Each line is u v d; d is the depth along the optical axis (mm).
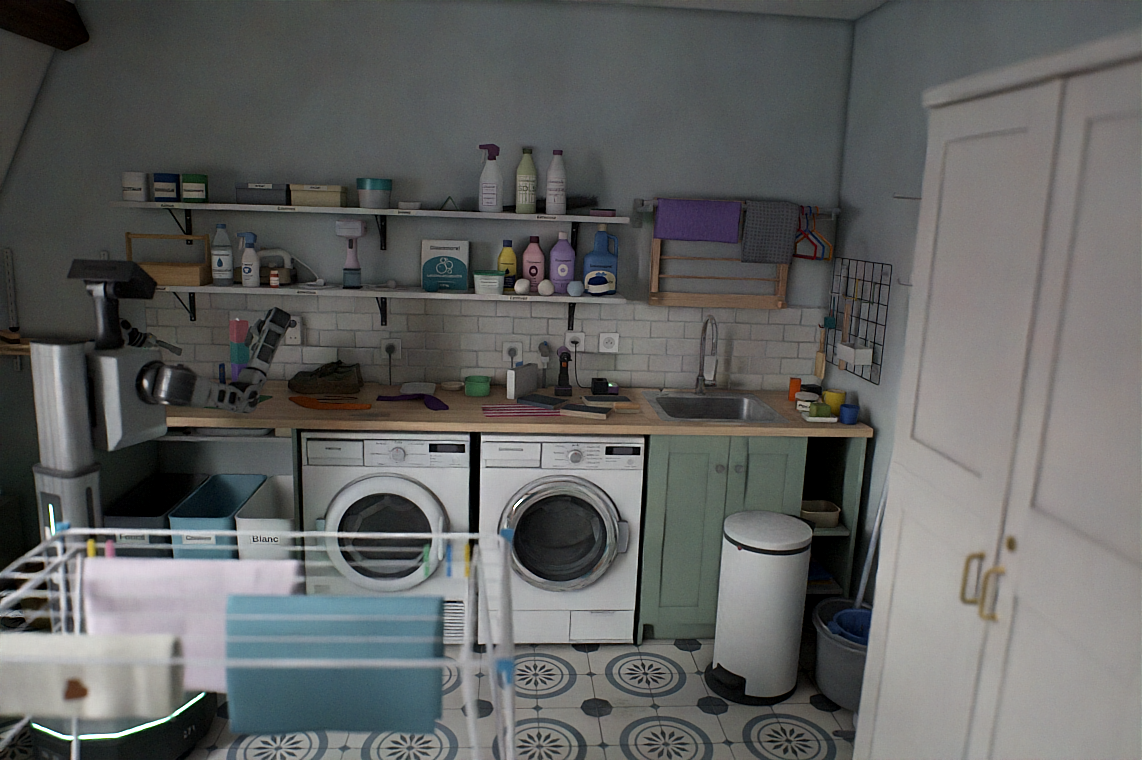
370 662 1307
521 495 2899
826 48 3315
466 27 3192
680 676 2900
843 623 2820
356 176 3271
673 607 3067
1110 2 1848
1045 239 1358
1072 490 1289
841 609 2985
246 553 2950
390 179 3140
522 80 3248
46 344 2043
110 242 3245
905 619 1826
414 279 3371
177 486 3378
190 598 1639
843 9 3143
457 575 2973
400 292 3131
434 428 2838
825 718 2673
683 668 2954
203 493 3246
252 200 3068
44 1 2824
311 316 3365
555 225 3372
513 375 3210
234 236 3279
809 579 3171
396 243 3336
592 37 3237
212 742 2426
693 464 2968
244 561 1658
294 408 2948
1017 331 1432
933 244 1731
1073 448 1289
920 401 1788
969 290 1602
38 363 2067
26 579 3130
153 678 1350
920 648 1755
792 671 2788
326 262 3329
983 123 1546
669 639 3157
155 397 2174
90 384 2150
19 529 3401
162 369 2171
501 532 1860
